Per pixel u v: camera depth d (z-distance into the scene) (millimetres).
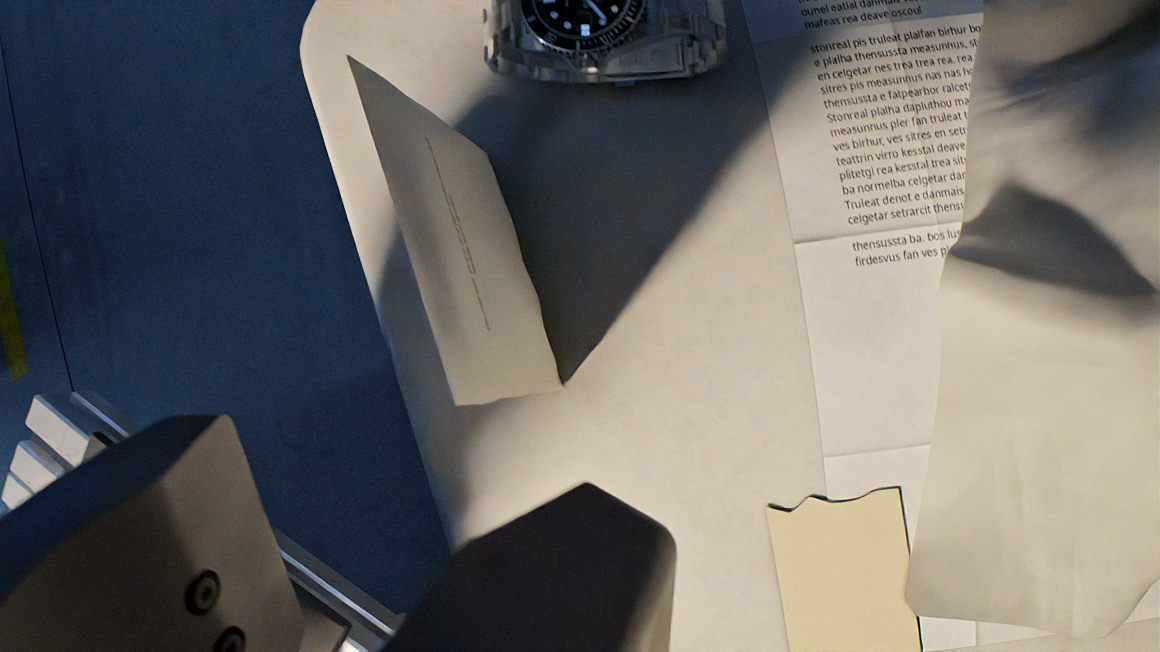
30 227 1350
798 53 265
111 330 1300
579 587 102
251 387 1215
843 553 277
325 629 302
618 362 301
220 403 1237
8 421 1407
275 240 1178
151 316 1269
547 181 304
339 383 1163
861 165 262
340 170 333
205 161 1209
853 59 258
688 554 299
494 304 239
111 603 127
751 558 290
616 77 287
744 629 293
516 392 247
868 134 260
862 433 272
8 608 107
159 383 1274
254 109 1171
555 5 235
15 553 114
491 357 223
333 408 1170
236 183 1193
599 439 307
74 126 1297
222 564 150
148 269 1263
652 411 299
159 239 1251
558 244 305
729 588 294
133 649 133
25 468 358
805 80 265
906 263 260
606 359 303
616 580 103
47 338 1354
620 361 301
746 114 275
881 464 270
